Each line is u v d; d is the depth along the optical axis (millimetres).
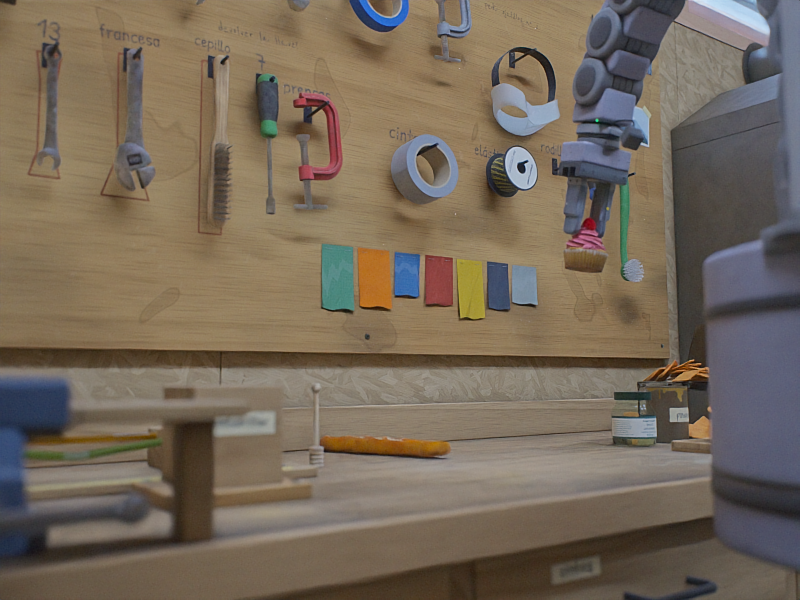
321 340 1304
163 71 1182
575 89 1157
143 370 1148
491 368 1546
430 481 888
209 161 1179
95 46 1126
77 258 1088
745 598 944
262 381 1257
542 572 753
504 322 1549
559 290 1649
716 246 1836
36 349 1066
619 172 1161
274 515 670
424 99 1476
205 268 1195
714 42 2110
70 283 1079
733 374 664
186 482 555
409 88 1457
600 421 1690
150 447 855
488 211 1548
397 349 1392
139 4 1169
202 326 1185
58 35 1097
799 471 595
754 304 637
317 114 1335
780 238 609
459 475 941
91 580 504
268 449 751
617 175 1160
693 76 2039
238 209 1235
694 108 2030
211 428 569
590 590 789
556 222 1660
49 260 1066
